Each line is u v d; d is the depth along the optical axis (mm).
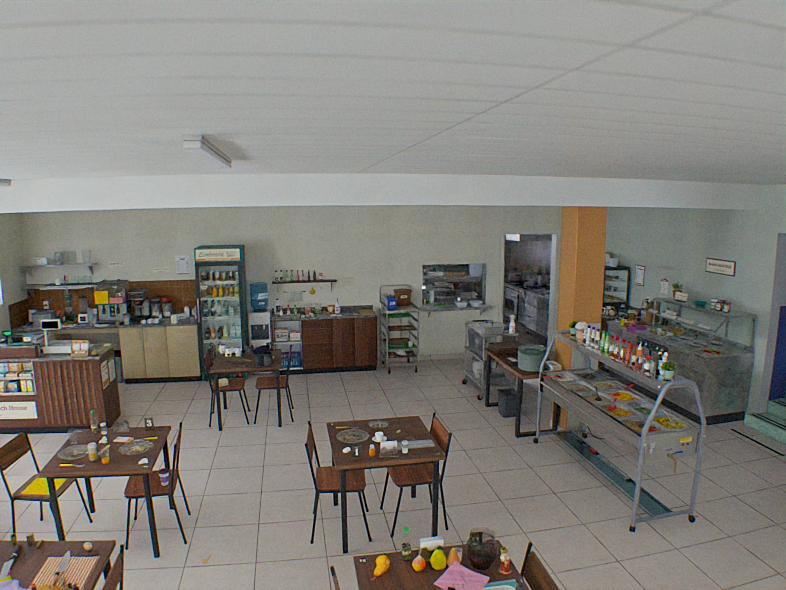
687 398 6242
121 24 819
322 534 4146
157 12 780
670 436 4032
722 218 6507
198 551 3873
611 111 1660
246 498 4665
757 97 1331
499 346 6752
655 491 4677
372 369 8470
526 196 5383
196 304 7670
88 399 5871
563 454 5501
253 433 6069
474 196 5287
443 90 1401
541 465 5273
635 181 5578
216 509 4468
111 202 4691
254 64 1115
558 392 5255
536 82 1289
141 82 1228
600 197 5531
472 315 9089
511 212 8935
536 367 5829
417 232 8703
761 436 5695
